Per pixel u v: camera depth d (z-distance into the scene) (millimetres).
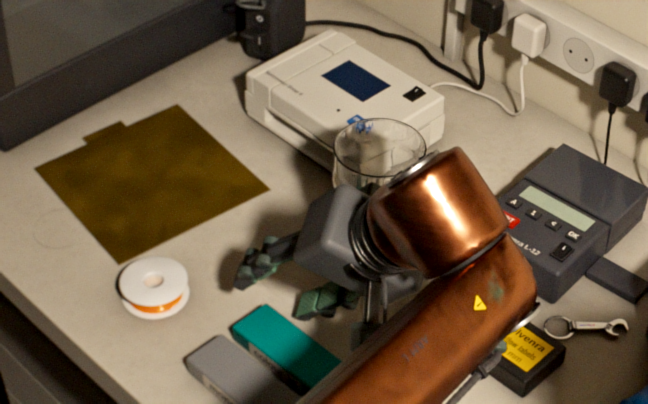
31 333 1339
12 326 1376
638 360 1171
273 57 1426
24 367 1426
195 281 1172
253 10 1391
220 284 1174
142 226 1216
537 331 1150
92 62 1311
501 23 1369
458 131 1394
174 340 1114
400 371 796
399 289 987
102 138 1308
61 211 1218
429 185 877
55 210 1218
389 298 1007
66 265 1164
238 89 1402
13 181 1241
